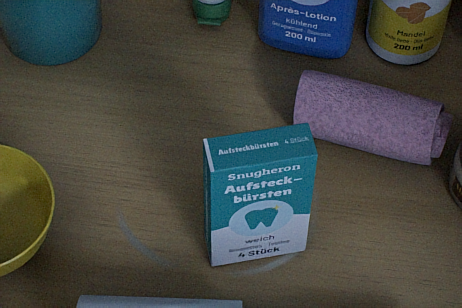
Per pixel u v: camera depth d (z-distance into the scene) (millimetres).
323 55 836
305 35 822
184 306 667
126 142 796
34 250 711
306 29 816
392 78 832
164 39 852
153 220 758
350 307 721
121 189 773
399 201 769
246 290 728
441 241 751
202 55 843
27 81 827
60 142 795
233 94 822
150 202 767
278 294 726
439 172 783
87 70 834
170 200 768
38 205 749
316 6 793
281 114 811
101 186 774
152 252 744
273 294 726
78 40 822
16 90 822
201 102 817
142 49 846
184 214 761
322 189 774
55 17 789
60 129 802
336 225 757
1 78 829
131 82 827
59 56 827
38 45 813
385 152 771
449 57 844
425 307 722
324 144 796
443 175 782
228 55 843
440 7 790
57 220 758
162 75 831
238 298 725
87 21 815
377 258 743
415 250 746
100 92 822
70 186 774
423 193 773
